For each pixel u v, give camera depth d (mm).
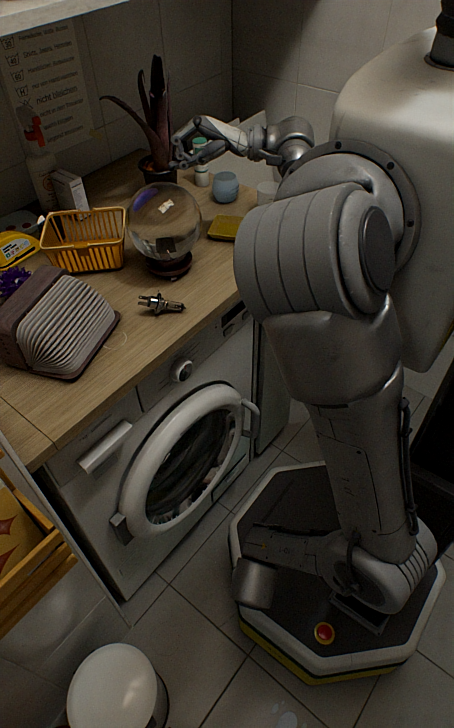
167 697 1240
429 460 658
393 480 465
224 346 1127
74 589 983
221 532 1555
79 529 1053
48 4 689
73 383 815
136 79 1306
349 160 374
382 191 366
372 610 1063
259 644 1295
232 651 1326
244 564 832
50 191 1151
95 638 1195
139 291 973
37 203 1224
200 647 1335
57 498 967
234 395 1203
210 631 1361
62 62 1124
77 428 768
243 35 1481
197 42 1411
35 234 1127
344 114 385
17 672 957
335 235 326
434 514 703
